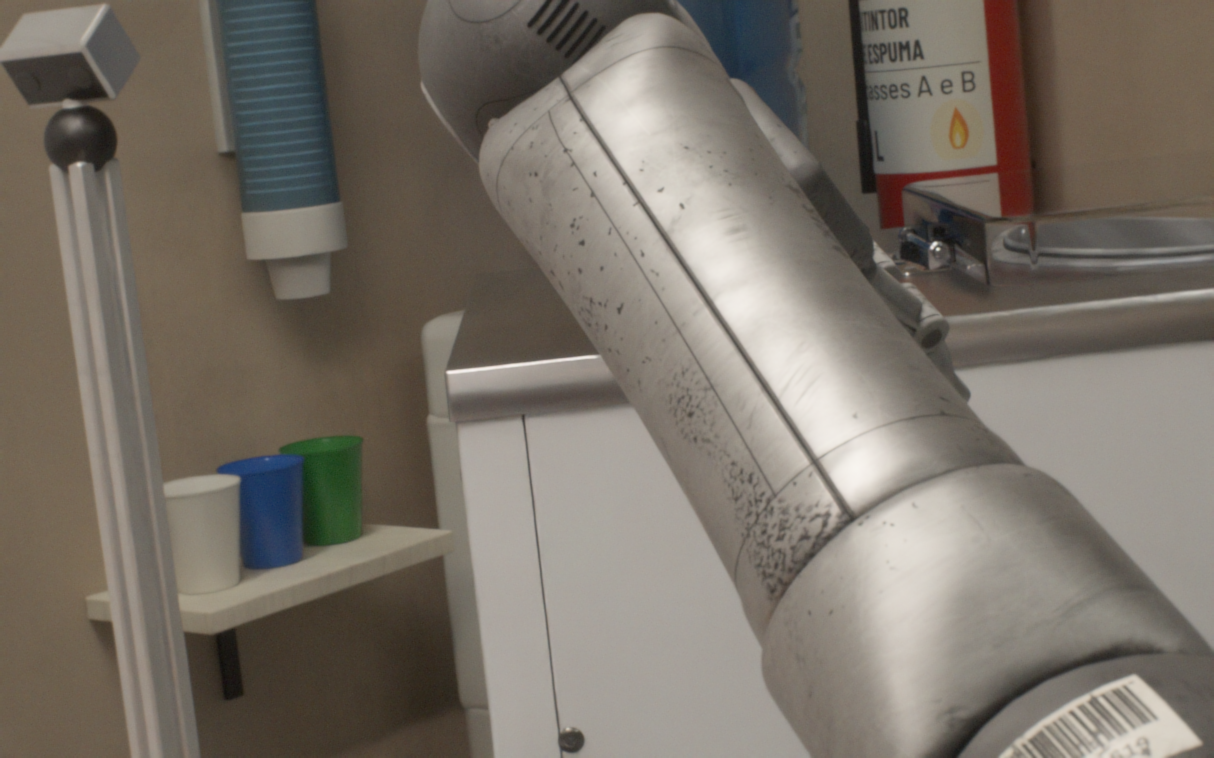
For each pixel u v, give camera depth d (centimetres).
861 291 54.0
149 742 90.8
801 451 50.1
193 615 169.1
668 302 54.1
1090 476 109.9
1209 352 109.3
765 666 49.6
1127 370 109.3
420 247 205.5
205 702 187.0
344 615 198.7
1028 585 45.9
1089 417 109.5
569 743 110.8
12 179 172.3
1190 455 110.0
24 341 173.2
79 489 177.2
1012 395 109.3
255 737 191.1
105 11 86.9
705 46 60.9
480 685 199.6
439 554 186.3
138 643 90.1
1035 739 41.5
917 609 46.0
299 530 181.4
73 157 87.3
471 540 109.4
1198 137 210.1
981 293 115.2
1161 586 110.8
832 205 70.6
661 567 109.8
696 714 110.8
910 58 208.3
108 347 88.4
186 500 171.9
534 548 109.5
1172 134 211.7
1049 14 217.5
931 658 45.4
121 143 180.0
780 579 49.3
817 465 49.7
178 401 184.6
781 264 53.7
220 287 187.8
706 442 52.2
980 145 208.6
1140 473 110.0
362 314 200.1
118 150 179.8
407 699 204.7
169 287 183.7
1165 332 108.9
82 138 87.2
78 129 87.2
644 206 55.6
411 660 205.0
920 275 125.6
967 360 108.7
